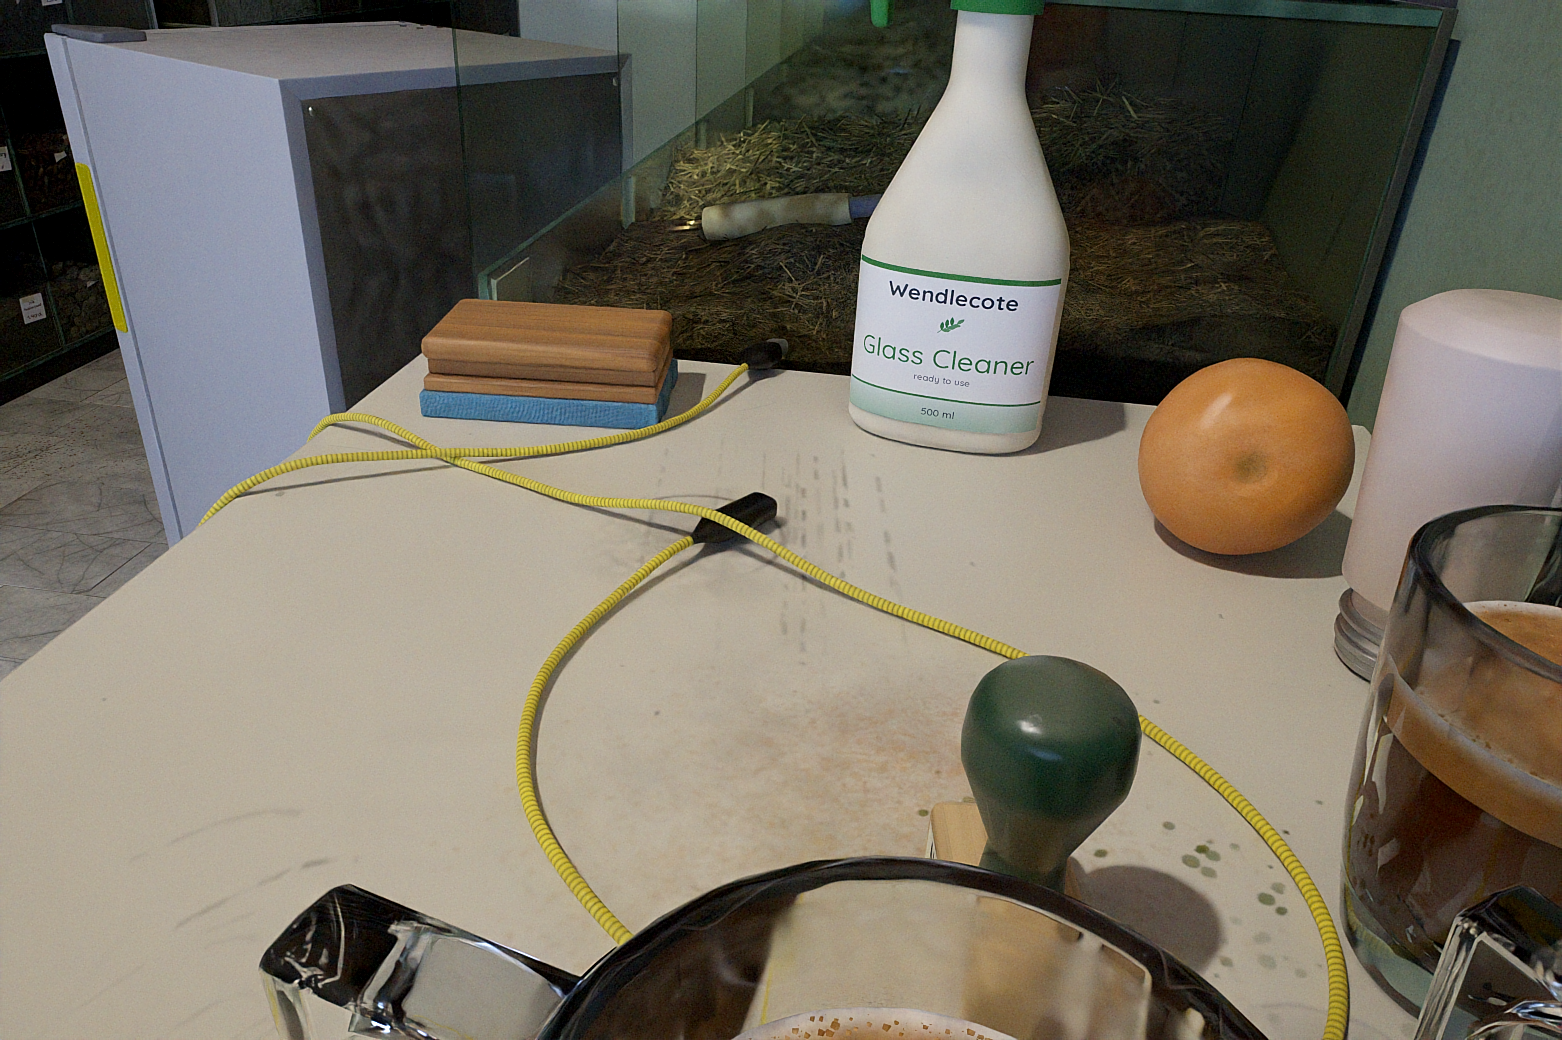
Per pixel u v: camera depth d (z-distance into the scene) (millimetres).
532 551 371
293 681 303
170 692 296
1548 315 283
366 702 297
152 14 2754
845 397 507
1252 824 270
